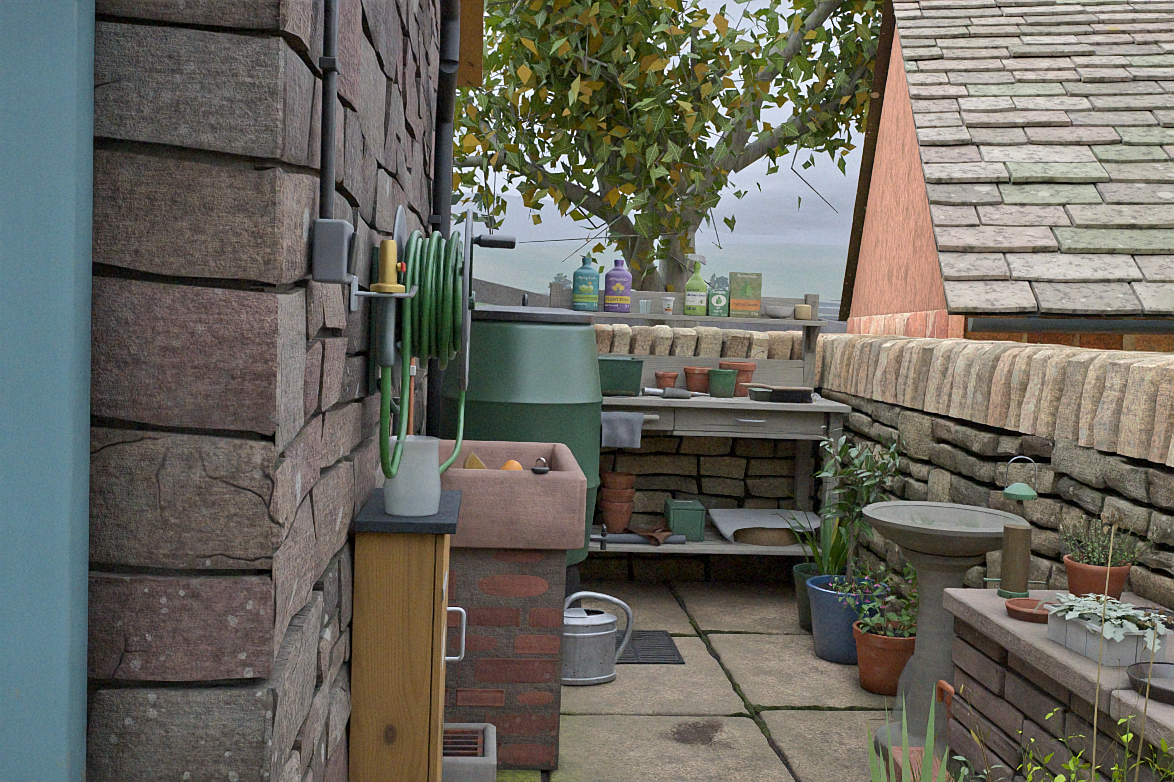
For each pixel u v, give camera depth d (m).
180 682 1.351
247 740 1.341
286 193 1.379
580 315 3.820
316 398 1.632
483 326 3.756
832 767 3.046
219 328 1.301
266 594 1.329
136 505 1.317
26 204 1.215
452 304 2.224
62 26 1.206
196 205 1.301
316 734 1.735
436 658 2.162
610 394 4.545
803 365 5.080
